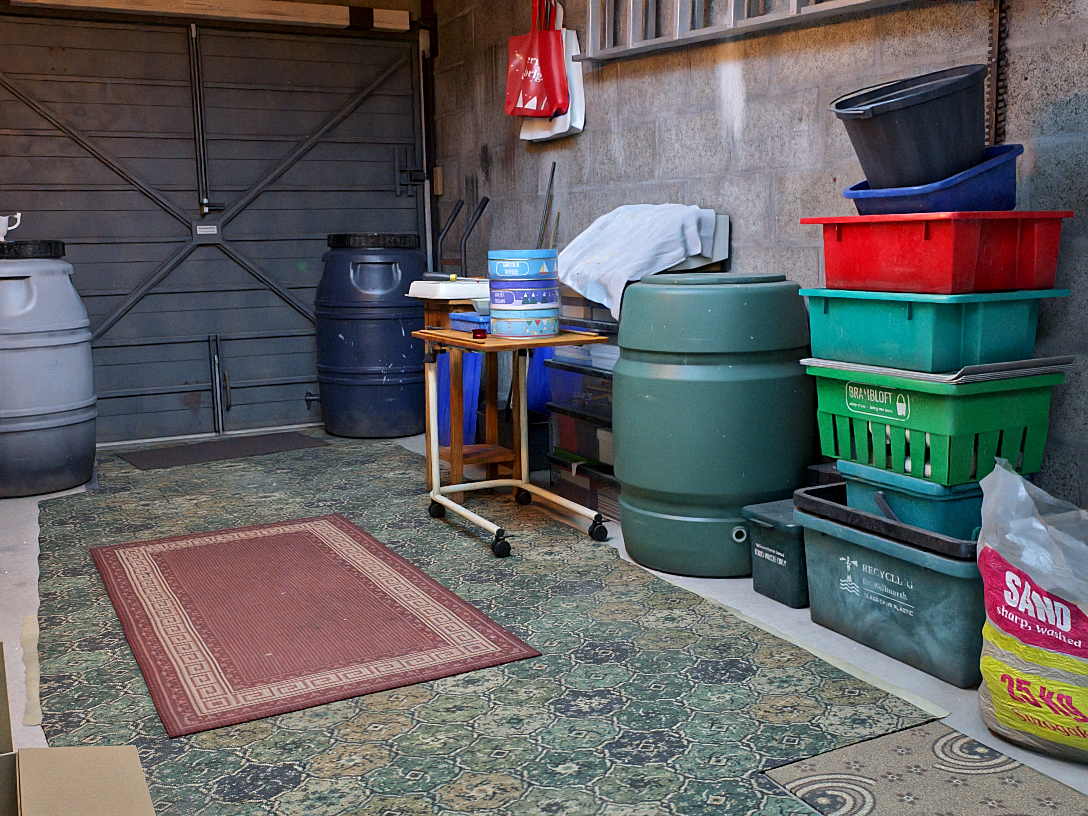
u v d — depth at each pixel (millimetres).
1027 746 1950
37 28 4862
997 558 1981
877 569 2379
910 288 2282
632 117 3972
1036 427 2336
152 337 5248
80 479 4288
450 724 2096
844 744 1980
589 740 2017
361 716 2140
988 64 2549
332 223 5578
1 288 4006
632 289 3023
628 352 3026
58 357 4122
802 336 2967
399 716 2136
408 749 1996
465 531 3489
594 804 1789
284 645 2514
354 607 2767
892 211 2302
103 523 3688
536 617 2680
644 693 2220
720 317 2848
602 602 2780
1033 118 2463
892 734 2016
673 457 2914
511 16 4784
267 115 5363
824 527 2482
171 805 1814
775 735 2021
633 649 2458
